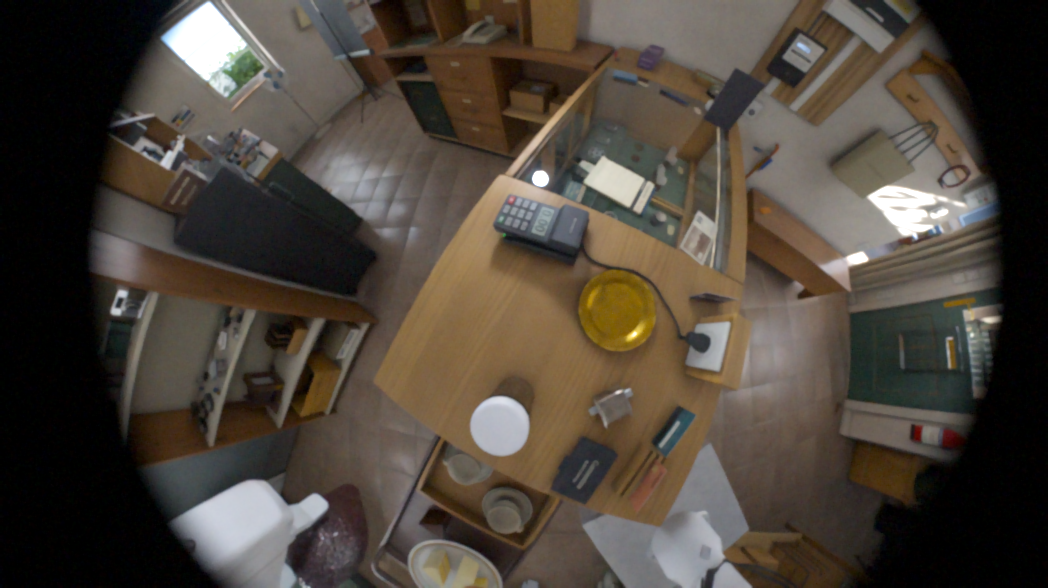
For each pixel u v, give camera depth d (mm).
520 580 659
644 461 258
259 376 589
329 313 859
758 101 659
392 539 332
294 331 721
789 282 1291
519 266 387
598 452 268
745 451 902
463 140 1612
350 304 1150
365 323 1128
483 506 381
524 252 396
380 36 1870
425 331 348
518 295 370
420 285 1313
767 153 814
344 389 1061
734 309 354
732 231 413
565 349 340
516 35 862
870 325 906
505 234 383
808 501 652
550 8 587
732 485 827
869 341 873
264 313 639
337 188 1647
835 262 878
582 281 377
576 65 731
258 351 622
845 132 466
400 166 1687
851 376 928
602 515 303
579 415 303
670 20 577
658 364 327
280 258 698
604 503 247
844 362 1013
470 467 420
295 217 716
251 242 541
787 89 523
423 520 340
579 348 340
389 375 319
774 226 959
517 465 275
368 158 1763
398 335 344
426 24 942
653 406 304
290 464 803
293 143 1863
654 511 235
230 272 455
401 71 1160
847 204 676
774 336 1155
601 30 749
